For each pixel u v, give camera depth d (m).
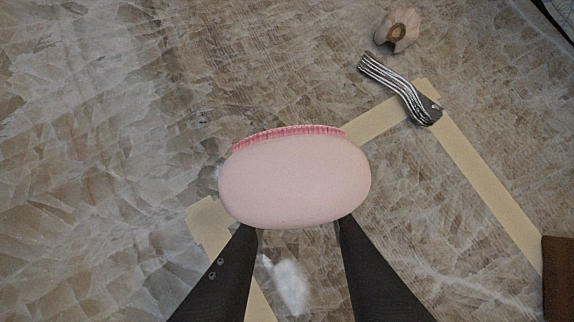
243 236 0.098
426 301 0.253
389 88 0.304
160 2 0.320
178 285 0.250
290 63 0.307
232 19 0.318
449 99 0.303
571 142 0.296
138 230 0.260
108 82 0.294
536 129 0.298
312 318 0.247
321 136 0.064
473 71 0.313
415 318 0.060
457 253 0.265
